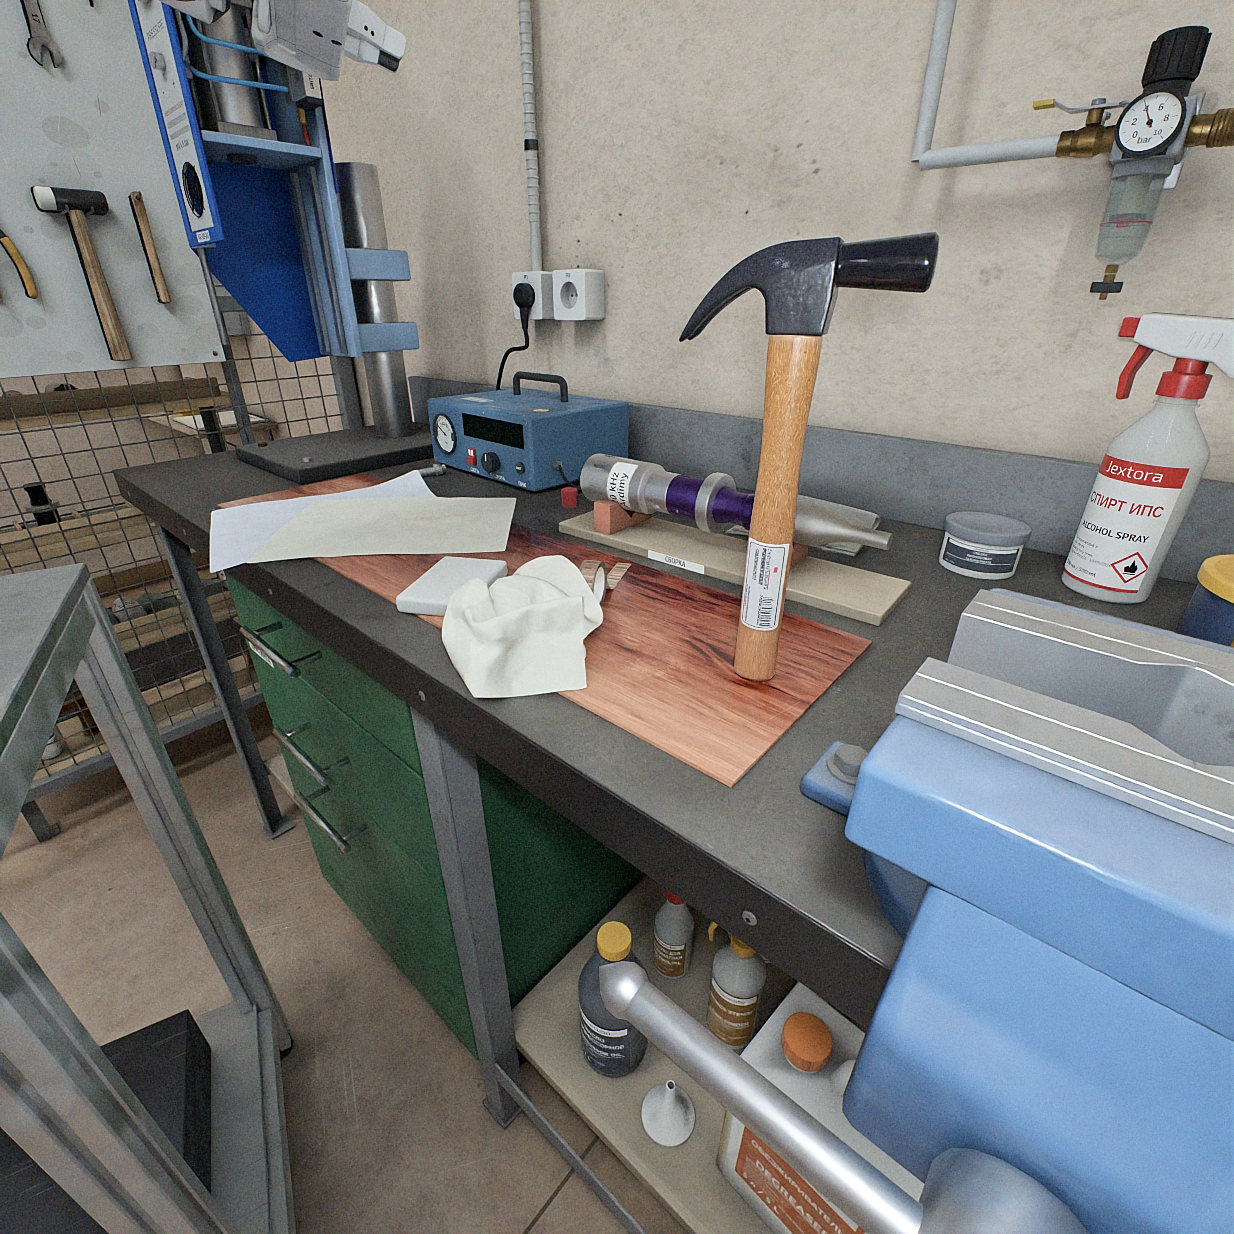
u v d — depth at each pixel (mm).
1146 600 560
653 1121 742
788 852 303
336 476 958
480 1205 817
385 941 1000
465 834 629
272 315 991
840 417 788
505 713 407
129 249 1138
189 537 805
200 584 1156
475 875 662
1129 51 510
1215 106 489
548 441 846
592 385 1049
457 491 887
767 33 688
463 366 1263
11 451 2204
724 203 790
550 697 424
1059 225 582
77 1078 357
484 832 651
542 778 390
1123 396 527
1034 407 647
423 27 1020
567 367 1072
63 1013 362
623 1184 838
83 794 1515
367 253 962
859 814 155
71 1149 372
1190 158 509
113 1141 381
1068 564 580
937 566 633
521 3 851
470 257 1138
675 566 633
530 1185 837
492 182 1039
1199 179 510
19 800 382
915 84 616
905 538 708
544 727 394
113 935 1172
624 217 895
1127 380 522
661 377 950
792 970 292
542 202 984
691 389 921
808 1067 590
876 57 630
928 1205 130
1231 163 494
